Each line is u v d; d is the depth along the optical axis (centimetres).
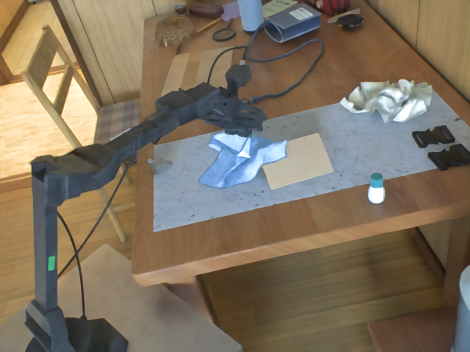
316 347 156.0
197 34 182.7
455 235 115.2
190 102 89.8
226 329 167.2
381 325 100.5
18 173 268.4
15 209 243.5
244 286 179.6
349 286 171.1
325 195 102.6
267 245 95.1
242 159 115.5
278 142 110.9
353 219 95.9
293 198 103.6
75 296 108.5
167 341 95.0
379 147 111.3
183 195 111.5
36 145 288.2
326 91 134.3
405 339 97.3
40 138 293.7
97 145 82.6
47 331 82.0
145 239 102.8
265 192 106.8
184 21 195.2
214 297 178.4
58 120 169.0
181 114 89.7
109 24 209.2
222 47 169.7
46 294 81.0
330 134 118.7
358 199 99.9
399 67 136.4
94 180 76.4
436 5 126.0
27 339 102.2
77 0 201.7
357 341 155.0
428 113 117.5
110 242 211.8
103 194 192.1
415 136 110.6
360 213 96.8
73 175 73.4
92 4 203.3
